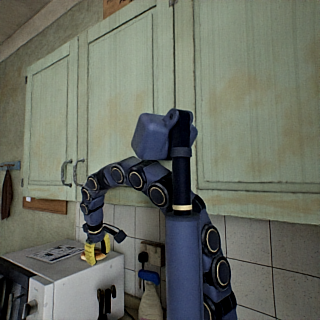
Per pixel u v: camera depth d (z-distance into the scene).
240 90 0.534
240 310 0.806
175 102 0.647
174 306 0.306
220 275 0.391
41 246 1.164
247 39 0.532
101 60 0.851
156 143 0.355
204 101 0.587
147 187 0.432
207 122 0.579
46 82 1.089
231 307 0.402
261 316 0.766
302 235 0.710
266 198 0.486
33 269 0.876
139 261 1.018
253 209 0.500
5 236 2.018
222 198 0.542
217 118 0.563
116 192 0.760
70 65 0.970
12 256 1.025
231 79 0.549
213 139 0.566
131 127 0.739
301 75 0.463
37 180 1.083
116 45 0.805
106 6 0.934
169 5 0.671
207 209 0.563
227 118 0.548
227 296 0.406
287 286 0.727
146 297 0.869
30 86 1.183
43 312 0.742
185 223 0.310
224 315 0.385
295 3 0.479
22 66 2.025
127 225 1.151
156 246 1.007
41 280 0.787
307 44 0.461
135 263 1.104
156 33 0.704
